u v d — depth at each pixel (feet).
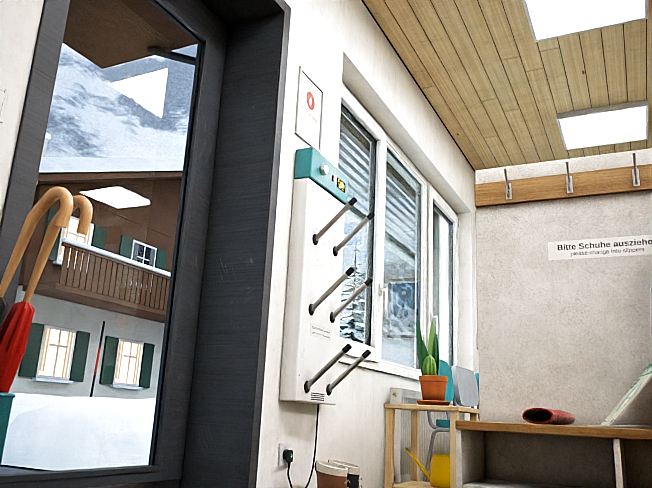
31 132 4.942
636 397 7.249
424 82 14.496
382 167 13.163
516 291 8.169
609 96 14.685
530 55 13.229
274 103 8.563
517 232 8.366
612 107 15.029
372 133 12.934
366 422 10.505
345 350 8.065
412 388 12.728
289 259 8.497
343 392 9.790
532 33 12.245
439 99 15.223
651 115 15.460
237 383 7.659
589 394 7.474
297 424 8.424
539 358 7.829
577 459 7.351
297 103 9.094
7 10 4.868
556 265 8.031
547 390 7.691
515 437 7.713
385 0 11.734
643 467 7.040
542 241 8.189
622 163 7.999
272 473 7.774
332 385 8.727
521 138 17.053
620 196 7.906
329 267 9.095
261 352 7.698
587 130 16.097
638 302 7.499
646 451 7.067
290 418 8.270
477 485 6.795
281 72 8.702
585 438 7.371
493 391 7.970
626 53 12.984
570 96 14.782
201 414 7.773
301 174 8.777
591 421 7.390
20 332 3.730
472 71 13.941
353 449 9.961
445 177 16.322
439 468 9.083
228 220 8.386
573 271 7.920
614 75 13.809
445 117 16.103
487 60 13.493
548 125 16.243
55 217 3.803
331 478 7.721
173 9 8.204
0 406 3.671
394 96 13.110
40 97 5.044
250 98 8.781
